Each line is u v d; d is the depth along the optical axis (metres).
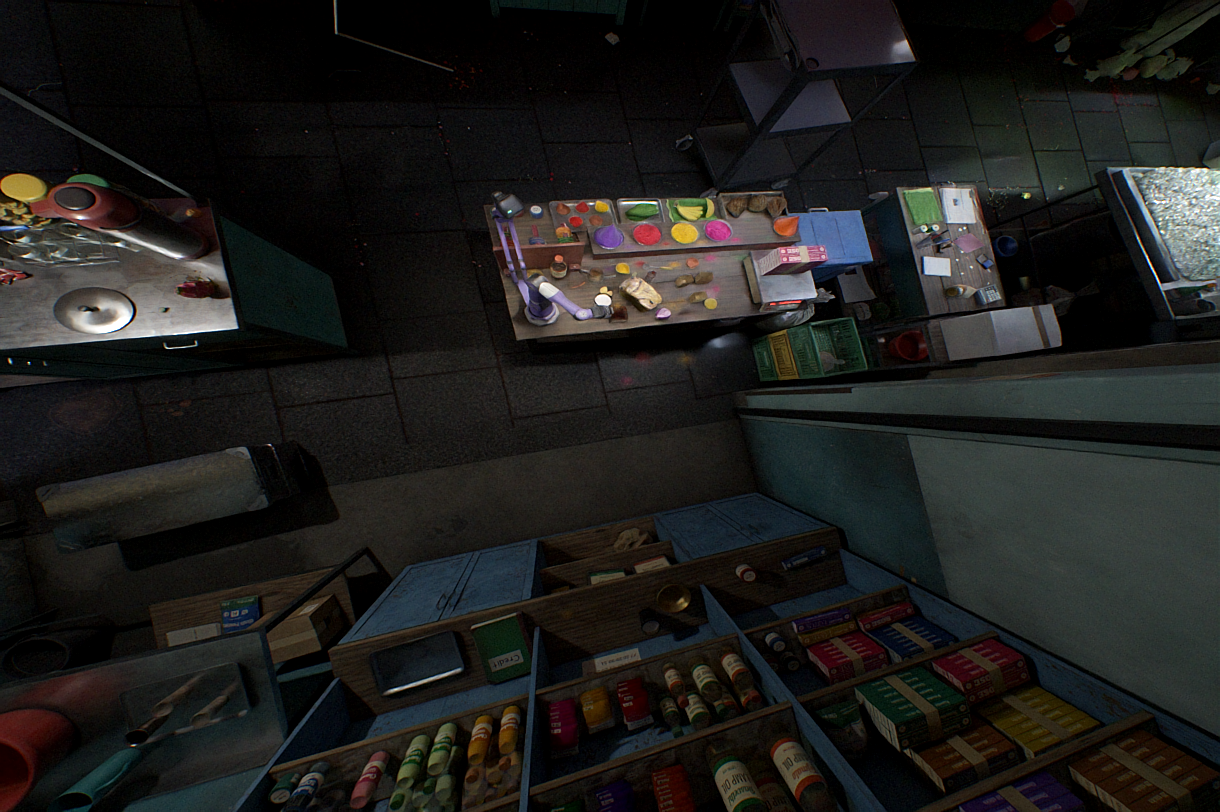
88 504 1.600
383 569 2.108
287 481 1.889
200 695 1.270
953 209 2.024
